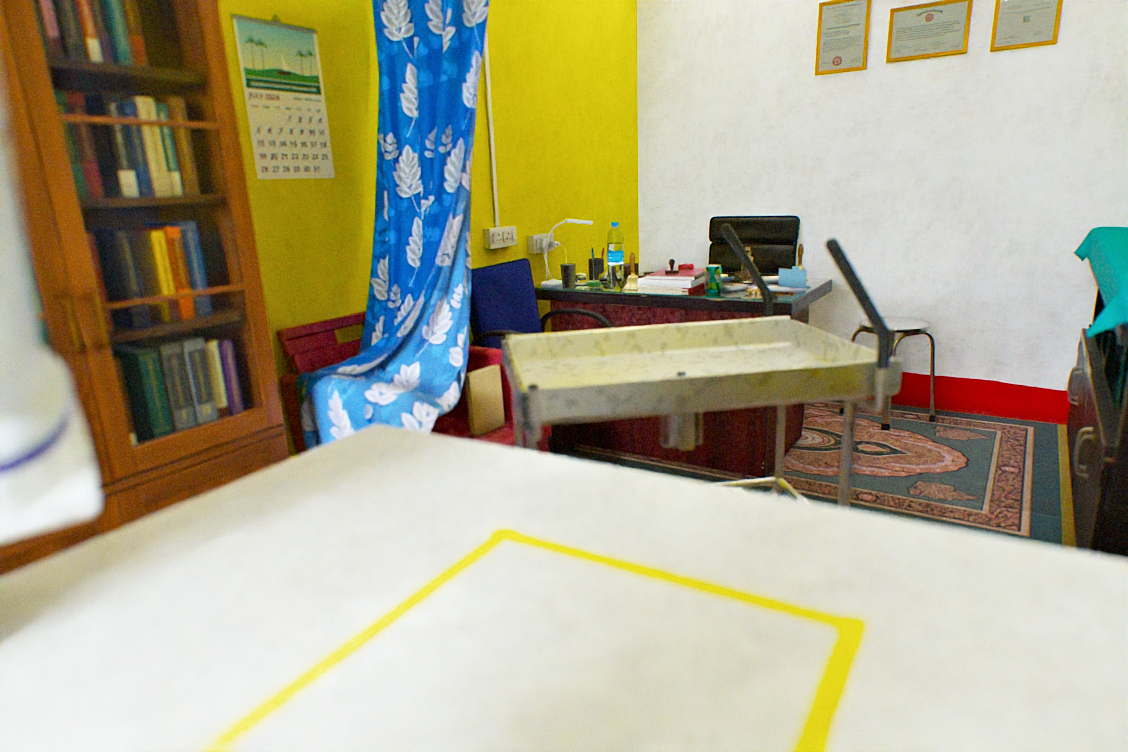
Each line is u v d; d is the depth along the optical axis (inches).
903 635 30.15
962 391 145.47
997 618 31.08
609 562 36.61
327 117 95.77
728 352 88.86
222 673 29.49
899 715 25.81
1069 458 116.14
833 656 28.99
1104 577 33.88
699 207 165.10
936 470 118.98
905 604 32.26
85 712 27.69
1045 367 137.00
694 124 161.07
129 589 36.09
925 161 139.11
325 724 26.44
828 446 130.95
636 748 24.73
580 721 26.04
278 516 43.37
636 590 34.07
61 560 39.29
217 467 73.22
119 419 64.77
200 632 32.29
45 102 57.58
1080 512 90.29
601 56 151.55
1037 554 36.00
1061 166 128.41
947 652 29.03
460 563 37.11
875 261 148.09
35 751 25.90
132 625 33.07
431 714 26.68
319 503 44.92
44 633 32.81
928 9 132.70
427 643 30.78
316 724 26.46
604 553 37.53
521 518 41.79
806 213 152.96
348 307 102.15
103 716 27.43
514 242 130.51
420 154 94.78
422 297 92.79
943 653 28.98
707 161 161.53
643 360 86.63
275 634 31.89
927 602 32.36
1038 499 107.60
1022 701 26.32
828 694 26.92
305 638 31.50
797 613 31.84
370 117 101.80
